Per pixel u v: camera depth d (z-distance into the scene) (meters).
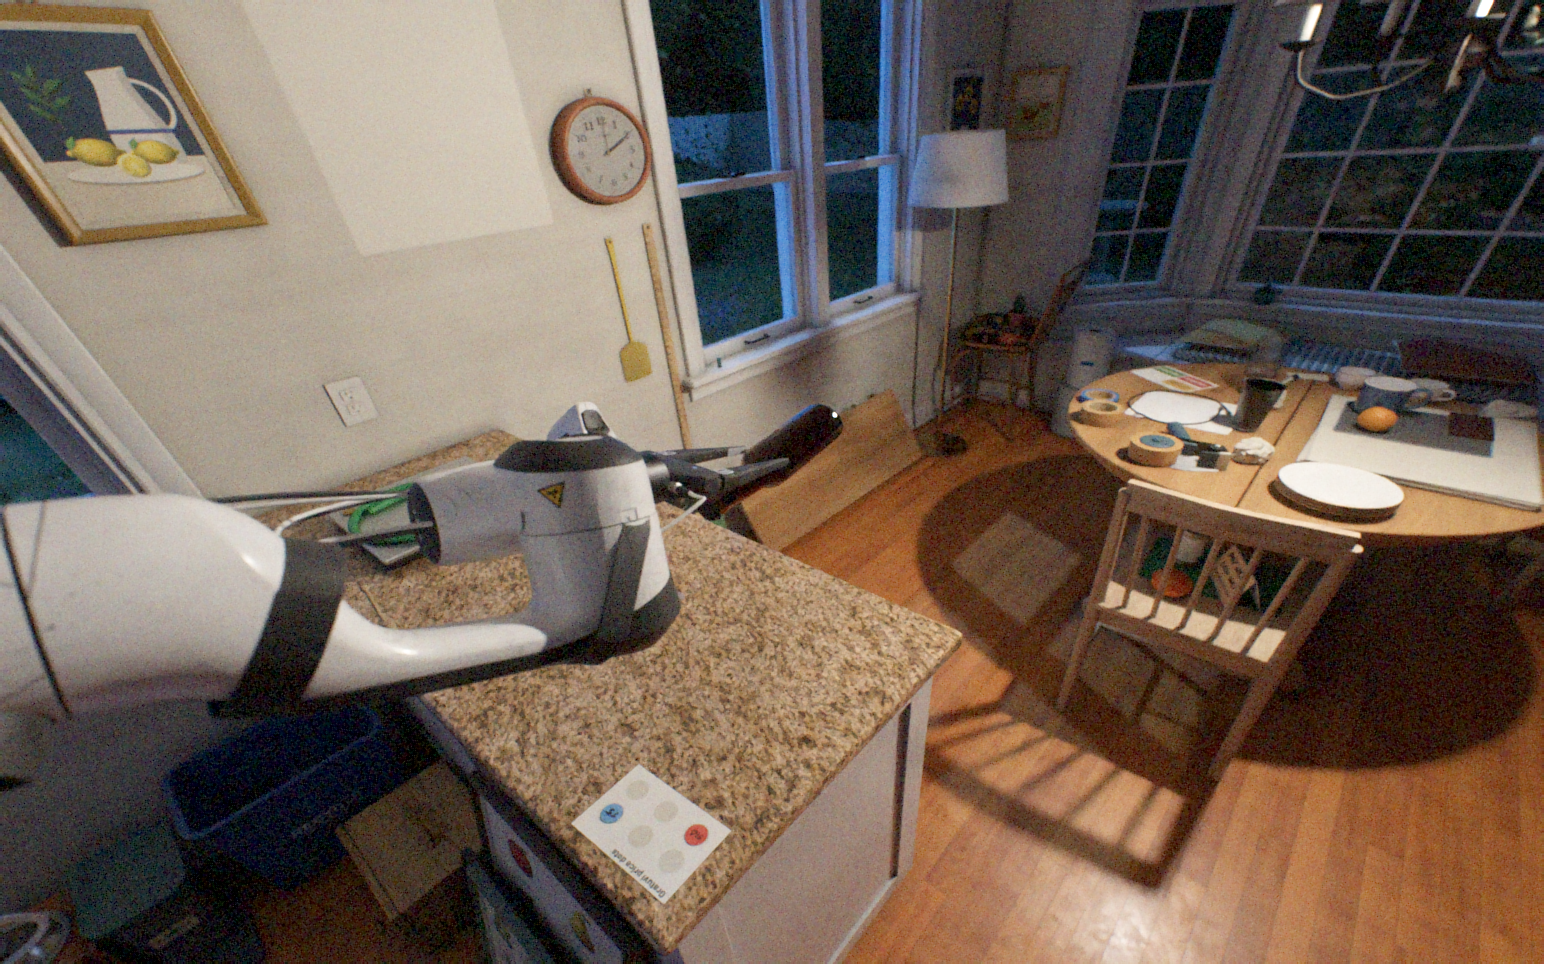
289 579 0.314
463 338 1.604
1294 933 1.332
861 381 2.983
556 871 0.996
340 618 0.336
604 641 0.429
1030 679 1.939
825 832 0.932
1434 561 2.298
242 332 1.287
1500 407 1.688
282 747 1.592
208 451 1.317
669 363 2.105
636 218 1.833
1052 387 3.492
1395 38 1.435
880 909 1.322
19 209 1.041
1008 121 2.957
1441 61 1.272
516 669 0.405
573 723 0.867
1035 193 3.057
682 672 0.936
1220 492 1.495
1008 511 2.735
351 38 1.250
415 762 1.812
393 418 1.552
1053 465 3.051
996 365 3.642
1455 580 2.208
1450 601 2.123
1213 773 1.615
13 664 0.248
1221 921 1.355
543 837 1.118
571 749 0.830
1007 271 3.331
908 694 0.886
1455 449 1.556
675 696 0.897
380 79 1.303
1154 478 1.566
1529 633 1.990
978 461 3.128
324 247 1.333
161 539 0.282
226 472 1.351
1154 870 1.446
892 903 1.417
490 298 1.616
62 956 1.267
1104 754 1.704
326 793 1.478
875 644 0.962
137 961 1.364
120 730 1.388
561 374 1.841
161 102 1.100
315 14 1.204
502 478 0.443
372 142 1.329
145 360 1.203
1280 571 1.662
